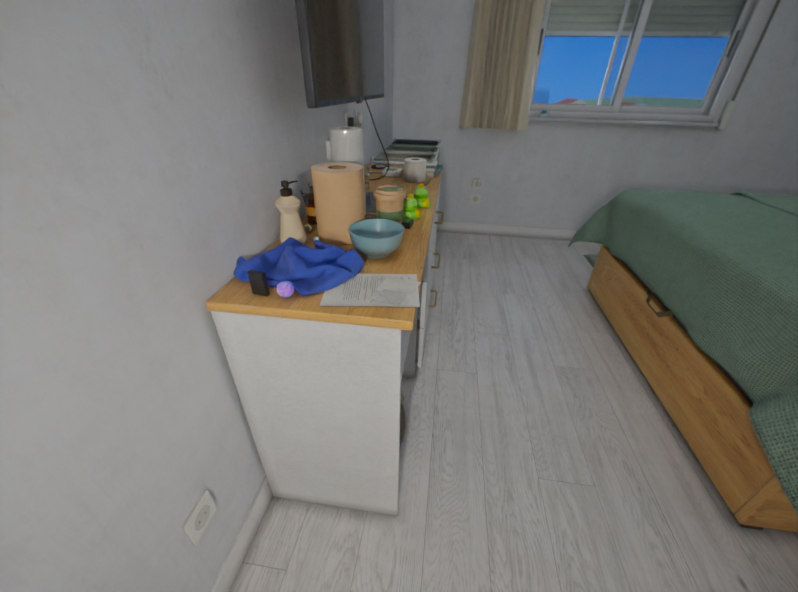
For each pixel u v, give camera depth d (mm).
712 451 1202
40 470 457
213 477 835
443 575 971
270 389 858
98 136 493
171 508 703
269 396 873
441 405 1485
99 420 533
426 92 2687
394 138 2856
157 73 581
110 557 573
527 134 2744
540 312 2113
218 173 756
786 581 973
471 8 2387
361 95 1269
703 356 1289
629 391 1574
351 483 1037
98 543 549
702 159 2671
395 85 2691
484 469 1241
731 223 1492
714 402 1212
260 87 887
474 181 2934
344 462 983
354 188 924
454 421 1416
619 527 1085
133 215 559
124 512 592
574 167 2823
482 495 1162
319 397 849
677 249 1466
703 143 2615
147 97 566
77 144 466
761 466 1023
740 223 1494
